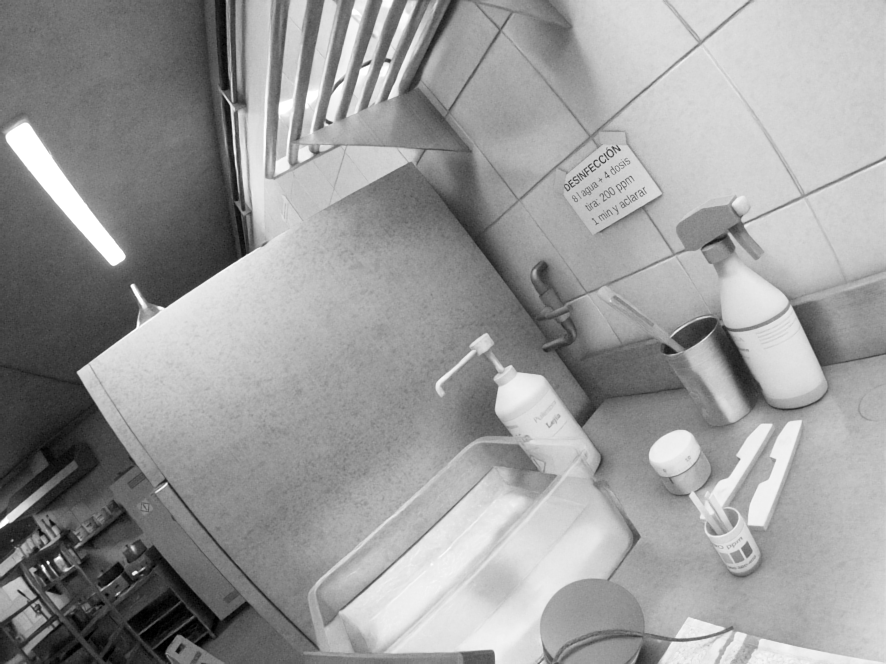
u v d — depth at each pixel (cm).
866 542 24.5
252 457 62.8
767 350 43.5
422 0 51.4
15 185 118.4
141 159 166.9
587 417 86.9
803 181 38.5
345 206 77.8
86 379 55.3
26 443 305.2
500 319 84.4
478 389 79.4
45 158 115.1
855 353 41.3
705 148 45.4
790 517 33.0
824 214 38.4
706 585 33.8
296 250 72.7
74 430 377.8
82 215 155.2
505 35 55.9
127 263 228.7
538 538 44.2
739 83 37.9
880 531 24.2
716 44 37.2
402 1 48.7
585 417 86.7
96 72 110.9
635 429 68.2
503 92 62.8
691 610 32.5
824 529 29.0
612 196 59.7
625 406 77.6
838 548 26.3
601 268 70.0
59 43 90.4
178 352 61.9
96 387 55.7
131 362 58.7
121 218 190.2
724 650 26.3
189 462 59.0
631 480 57.2
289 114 120.6
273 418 65.4
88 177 148.9
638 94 47.7
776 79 34.7
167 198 207.7
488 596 37.4
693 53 39.6
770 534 33.2
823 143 34.6
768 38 32.8
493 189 78.0
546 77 55.7
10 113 94.5
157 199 201.5
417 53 64.5
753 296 42.7
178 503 57.1
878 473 28.5
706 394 51.9
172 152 179.6
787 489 36.0
